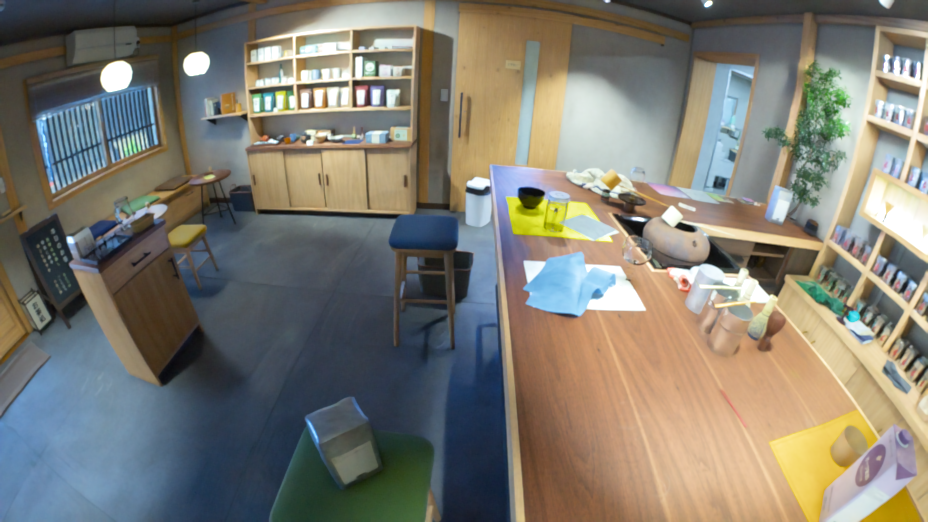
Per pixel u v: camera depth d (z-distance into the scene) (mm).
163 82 2697
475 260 2853
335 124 3258
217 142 3298
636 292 882
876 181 972
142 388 1325
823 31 1150
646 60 2867
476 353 1953
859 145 1070
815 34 1215
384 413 1544
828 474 347
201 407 1353
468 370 1836
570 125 3253
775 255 1511
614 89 3044
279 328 1963
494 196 1431
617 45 2820
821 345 1193
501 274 921
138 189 2661
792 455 409
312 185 3268
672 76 2919
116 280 1104
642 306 826
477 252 2969
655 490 409
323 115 3207
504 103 3130
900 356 813
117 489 799
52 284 1361
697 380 605
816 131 1274
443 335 2066
